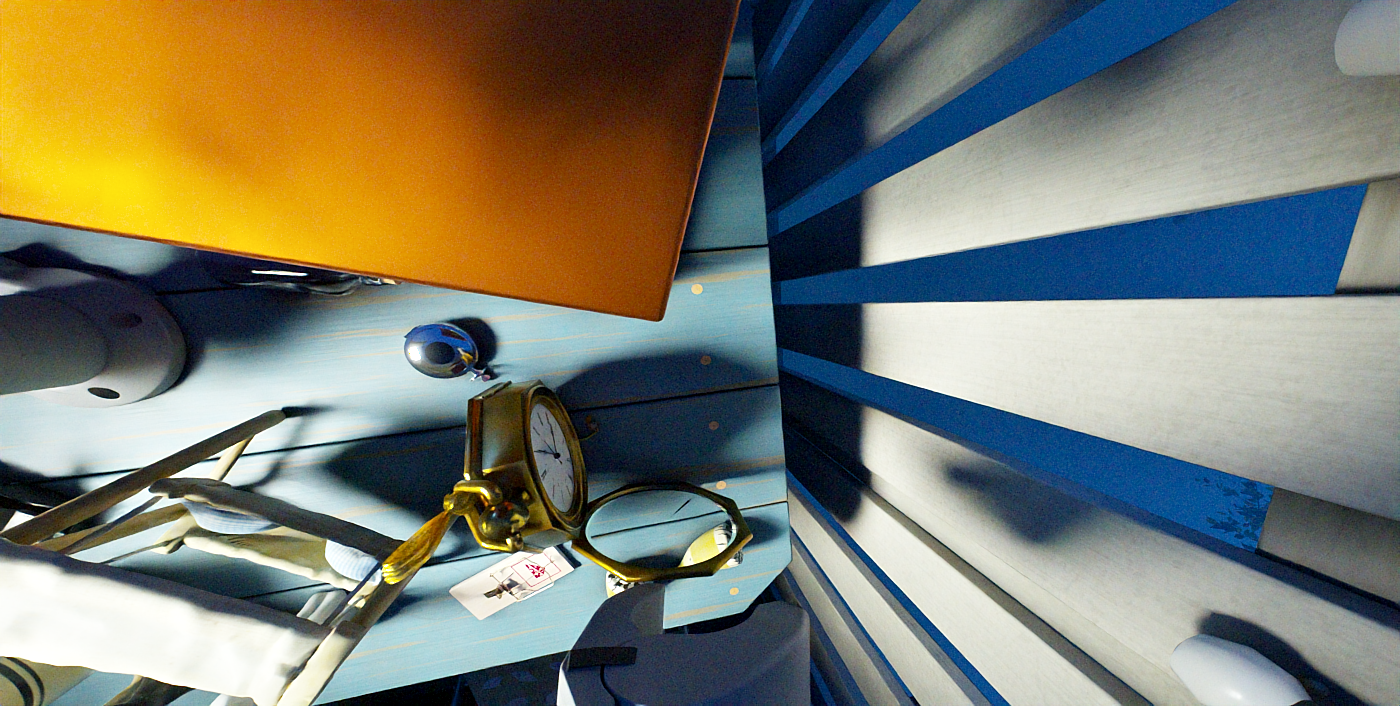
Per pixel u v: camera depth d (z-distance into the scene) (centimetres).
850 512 55.2
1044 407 26.5
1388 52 11.5
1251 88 16.4
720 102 29.6
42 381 22.7
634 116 5.8
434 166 6.1
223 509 23.9
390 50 5.1
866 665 56.1
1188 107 18.2
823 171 51.0
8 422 26.8
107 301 24.8
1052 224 24.6
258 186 6.2
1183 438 19.8
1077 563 25.6
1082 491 25.6
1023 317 27.2
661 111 5.8
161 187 6.1
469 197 6.5
